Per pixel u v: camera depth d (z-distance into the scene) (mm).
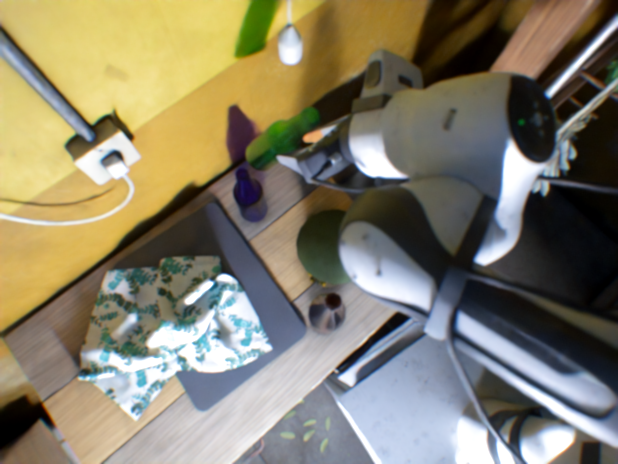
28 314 888
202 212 950
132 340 851
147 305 878
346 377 1457
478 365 871
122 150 643
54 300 918
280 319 878
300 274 914
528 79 308
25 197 626
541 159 306
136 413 814
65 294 891
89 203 741
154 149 750
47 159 599
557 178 350
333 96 1094
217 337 838
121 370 830
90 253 871
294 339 865
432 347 881
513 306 250
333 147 464
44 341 860
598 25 1291
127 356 822
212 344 839
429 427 832
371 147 400
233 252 922
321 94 1037
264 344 859
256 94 839
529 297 255
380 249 303
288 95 930
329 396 1579
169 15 553
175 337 813
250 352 853
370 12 897
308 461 1509
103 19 493
